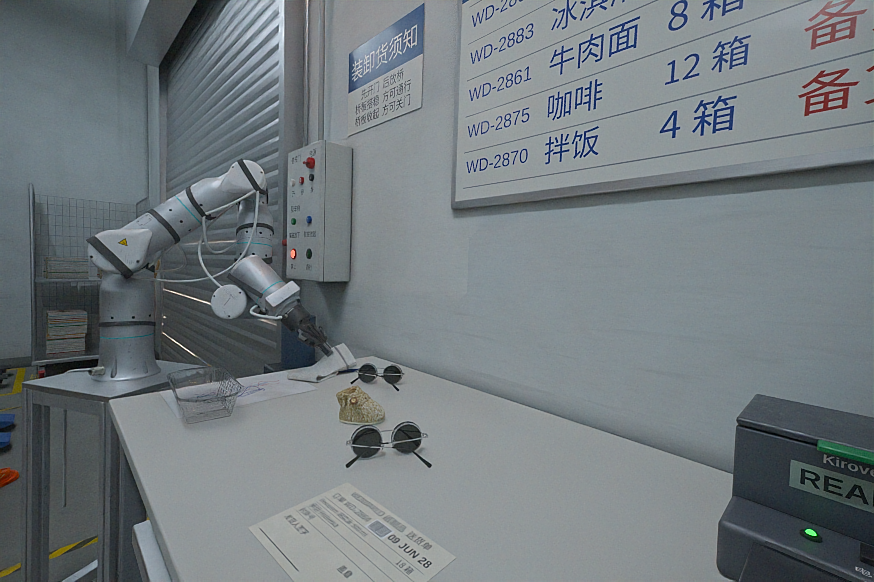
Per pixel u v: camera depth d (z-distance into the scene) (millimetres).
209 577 405
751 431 472
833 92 561
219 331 2465
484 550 453
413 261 1233
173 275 3405
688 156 685
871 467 406
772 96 607
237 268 1137
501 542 467
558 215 877
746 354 644
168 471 600
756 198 633
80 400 1038
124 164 4350
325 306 1637
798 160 587
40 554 1138
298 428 763
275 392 963
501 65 965
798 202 599
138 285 1164
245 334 2132
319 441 711
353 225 1478
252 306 1180
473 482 593
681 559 453
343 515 506
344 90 1512
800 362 599
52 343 3597
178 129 3318
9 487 1926
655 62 721
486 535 478
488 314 1022
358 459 650
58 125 3990
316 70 1668
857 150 546
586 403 836
